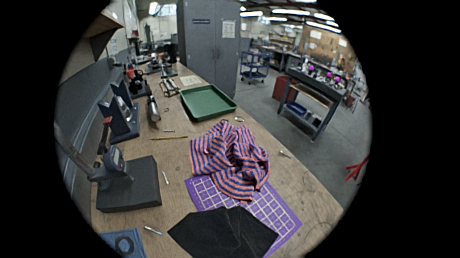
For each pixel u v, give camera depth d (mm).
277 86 2423
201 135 487
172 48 1363
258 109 2265
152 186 273
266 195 298
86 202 212
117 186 257
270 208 268
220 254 182
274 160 392
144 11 4619
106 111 361
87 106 423
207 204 286
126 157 390
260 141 461
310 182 312
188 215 258
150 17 5034
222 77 2038
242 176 322
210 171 346
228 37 1624
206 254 186
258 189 310
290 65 3912
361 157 1209
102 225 192
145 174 298
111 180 261
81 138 334
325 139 1628
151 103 533
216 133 468
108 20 290
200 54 1621
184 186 327
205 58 1694
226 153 385
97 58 519
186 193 311
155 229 225
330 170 1182
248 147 397
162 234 215
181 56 1771
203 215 249
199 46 1539
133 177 286
